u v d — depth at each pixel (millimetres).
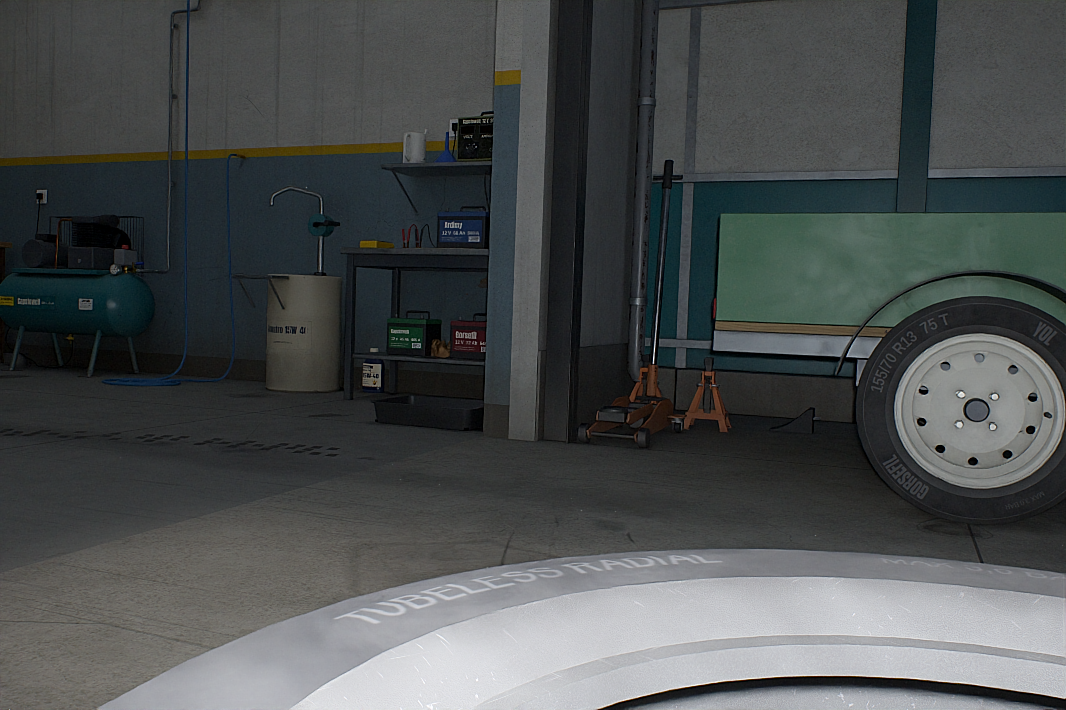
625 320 4242
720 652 361
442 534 1881
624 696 341
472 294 4622
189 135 5249
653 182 4471
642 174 4133
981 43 3951
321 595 1466
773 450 3211
